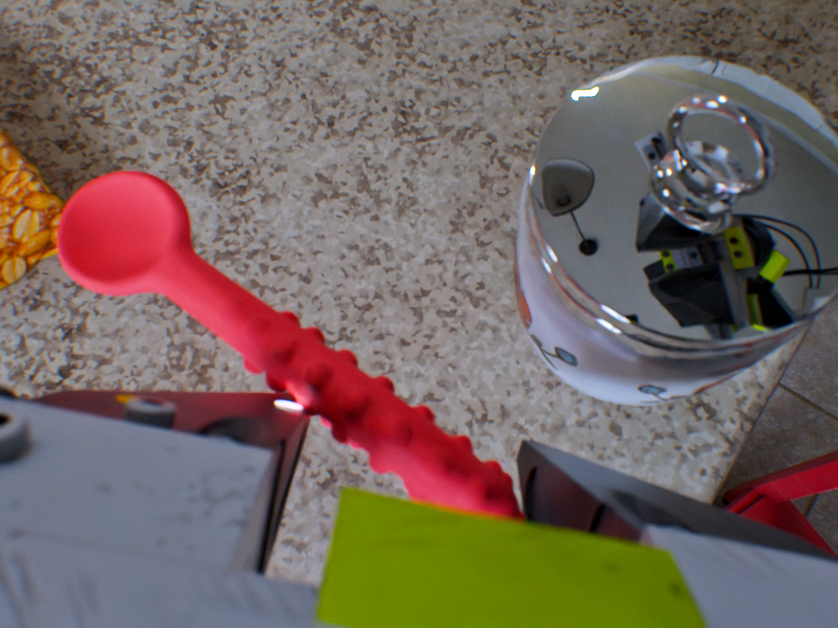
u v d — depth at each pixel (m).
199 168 0.241
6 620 0.050
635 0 0.260
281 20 0.264
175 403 0.103
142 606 0.054
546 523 0.122
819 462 0.785
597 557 0.056
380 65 0.254
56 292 0.226
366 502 0.056
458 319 0.217
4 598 0.052
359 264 0.225
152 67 0.258
